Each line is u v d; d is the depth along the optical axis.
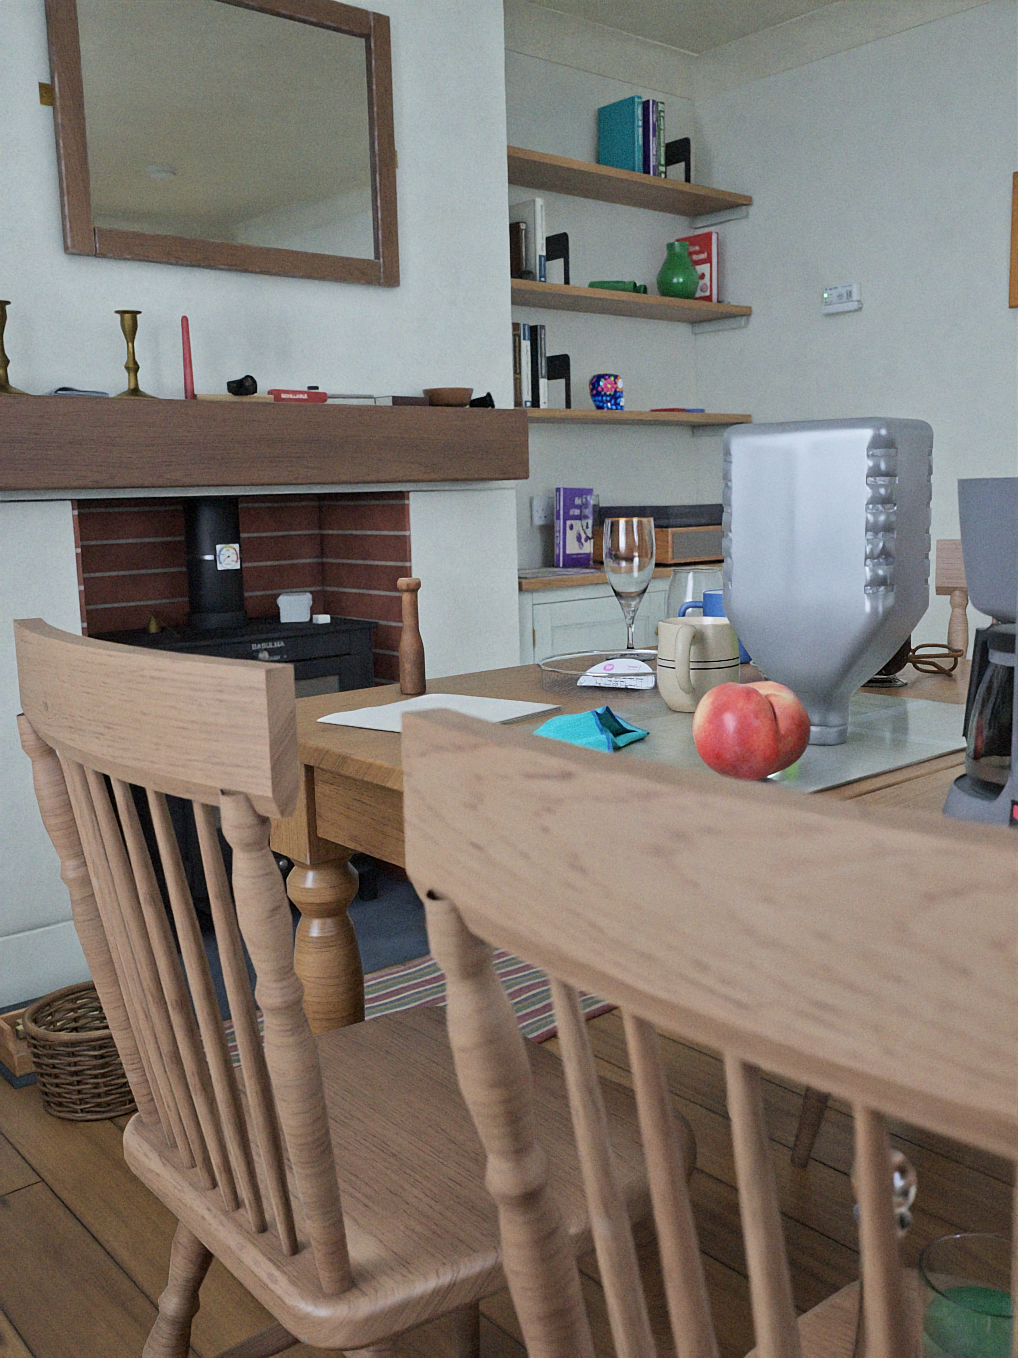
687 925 0.407
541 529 3.806
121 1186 1.806
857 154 3.627
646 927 0.422
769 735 0.963
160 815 0.823
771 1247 0.432
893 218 3.564
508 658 3.218
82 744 0.859
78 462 2.285
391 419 2.727
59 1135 1.955
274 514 3.177
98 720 0.833
